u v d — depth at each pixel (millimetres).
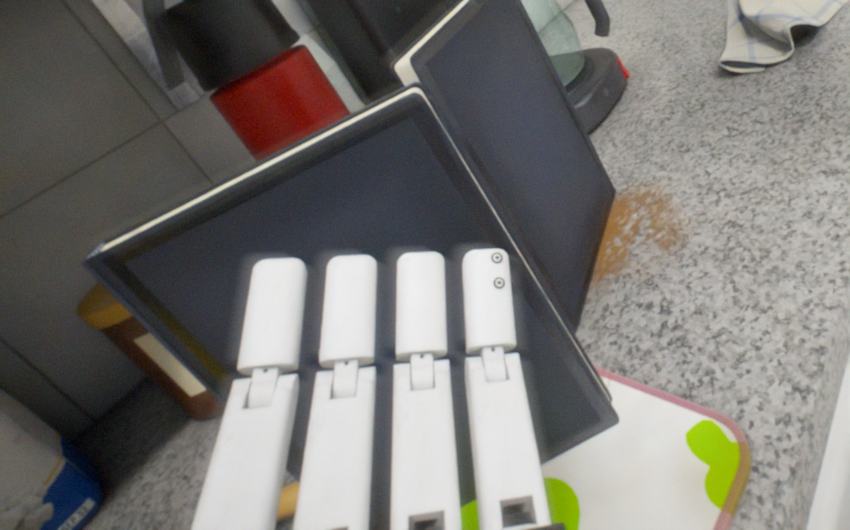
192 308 240
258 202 231
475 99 347
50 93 538
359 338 160
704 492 261
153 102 597
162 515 401
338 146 231
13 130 518
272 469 132
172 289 236
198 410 463
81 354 540
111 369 555
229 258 236
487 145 346
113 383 555
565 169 427
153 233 228
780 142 464
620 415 312
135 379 568
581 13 1018
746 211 413
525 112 397
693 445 281
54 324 528
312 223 239
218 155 638
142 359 441
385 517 296
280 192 232
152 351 436
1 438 396
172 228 228
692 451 279
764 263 365
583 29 935
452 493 133
